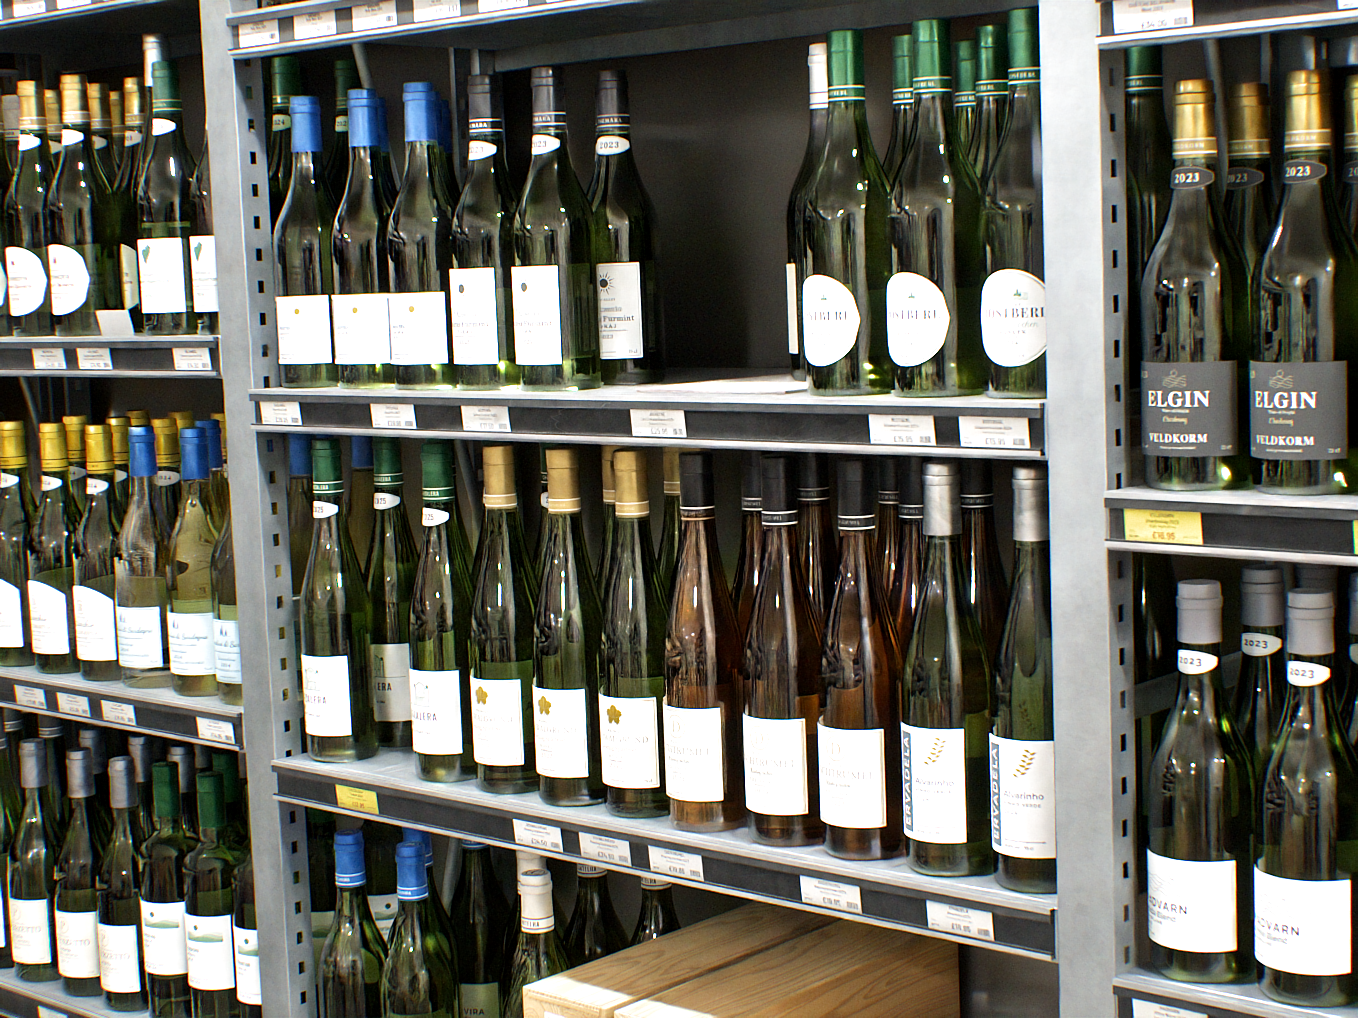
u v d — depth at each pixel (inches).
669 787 79.29
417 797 87.12
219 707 95.74
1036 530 69.19
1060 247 65.57
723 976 83.83
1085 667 66.59
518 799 84.71
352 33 84.73
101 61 120.56
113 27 110.37
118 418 107.44
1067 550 66.56
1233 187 66.95
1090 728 66.70
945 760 71.38
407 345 85.76
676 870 78.58
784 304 93.34
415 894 91.26
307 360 90.21
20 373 102.35
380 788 88.56
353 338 87.92
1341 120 76.36
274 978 95.01
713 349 96.20
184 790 106.84
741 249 94.56
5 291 105.65
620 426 78.10
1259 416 62.91
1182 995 65.30
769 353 94.17
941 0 84.59
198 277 94.18
